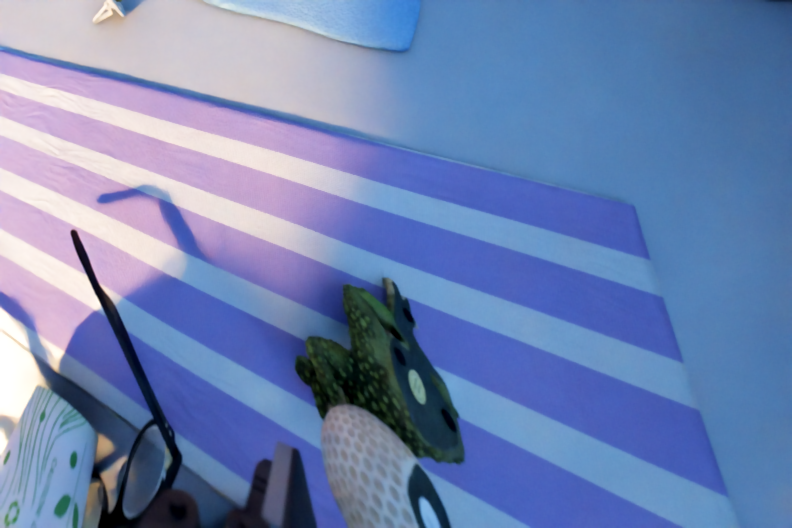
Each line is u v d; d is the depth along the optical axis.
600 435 0.129
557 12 0.199
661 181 0.156
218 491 0.154
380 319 0.147
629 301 0.141
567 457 0.129
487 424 0.139
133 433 0.172
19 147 0.267
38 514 0.128
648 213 0.153
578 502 0.124
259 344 0.171
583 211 0.157
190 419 0.166
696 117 0.162
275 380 0.163
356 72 0.218
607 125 0.170
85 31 0.303
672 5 0.184
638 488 0.122
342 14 0.232
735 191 0.148
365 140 0.196
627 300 0.141
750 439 0.121
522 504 0.128
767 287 0.135
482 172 0.174
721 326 0.134
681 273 0.142
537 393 0.138
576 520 0.123
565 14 0.197
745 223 0.143
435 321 0.156
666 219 0.150
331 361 0.135
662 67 0.174
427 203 0.175
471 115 0.189
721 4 0.178
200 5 0.278
